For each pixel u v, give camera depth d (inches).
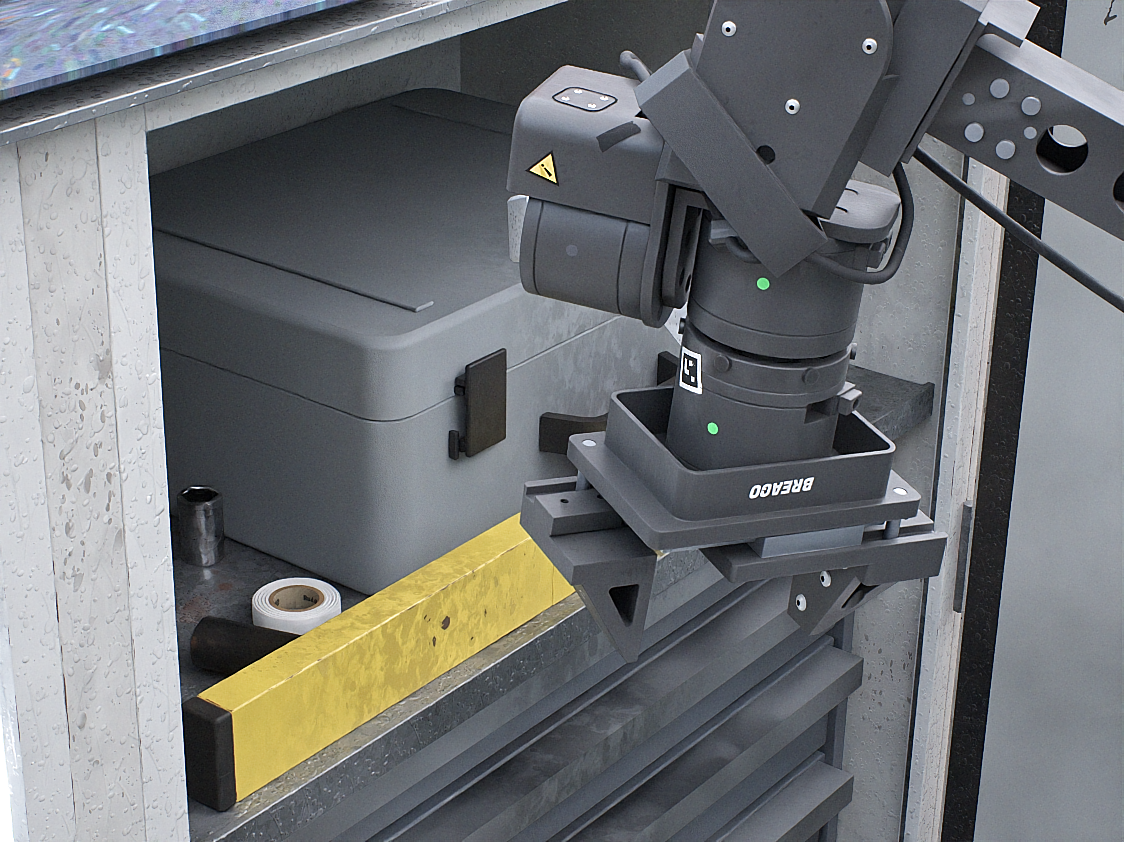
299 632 51.97
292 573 54.99
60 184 35.06
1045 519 64.33
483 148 63.82
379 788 49.33
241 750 45.77
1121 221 27.63
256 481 54.97
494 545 51.77
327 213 58.69
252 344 53.42
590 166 28.94
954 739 68.50
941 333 65.05
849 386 30.33
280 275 54.62
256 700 45.73
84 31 34.91
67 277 35.70
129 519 38.31
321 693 47.40
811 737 69.25
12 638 36.86
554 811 58.09
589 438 31.43
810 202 27.63
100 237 36.03
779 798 68.23
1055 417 63.03
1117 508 63.17
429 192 60.32
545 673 53.53
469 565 50.89
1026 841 68.60
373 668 48.64
